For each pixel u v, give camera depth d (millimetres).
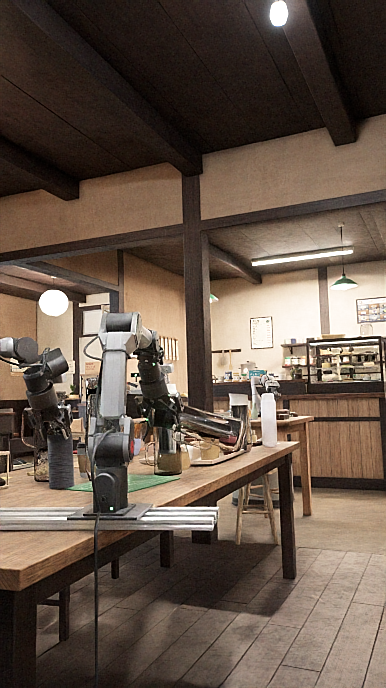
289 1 2078
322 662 1914
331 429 5344
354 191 3232
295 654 1974
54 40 2264
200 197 3629
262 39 2499
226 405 5791
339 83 2752
